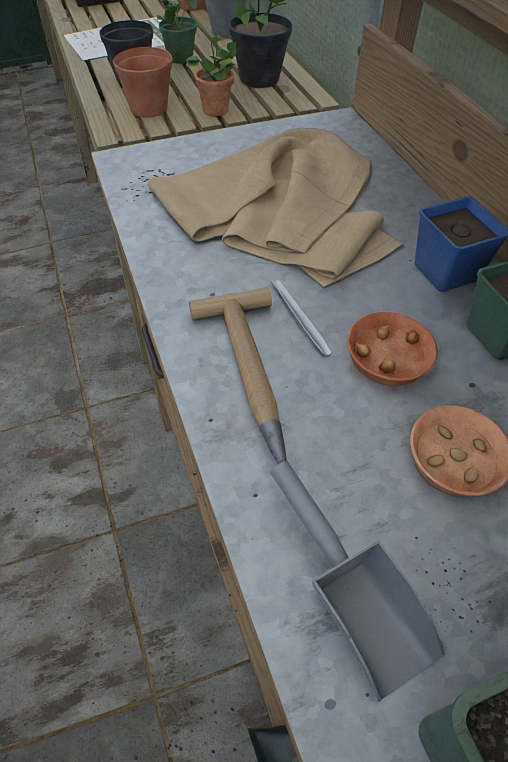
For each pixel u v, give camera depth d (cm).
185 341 71.8
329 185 92.8
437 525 56.8
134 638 130.4
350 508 57.9
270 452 62.0
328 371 69.1
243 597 52.5
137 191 92.1
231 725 119.4
